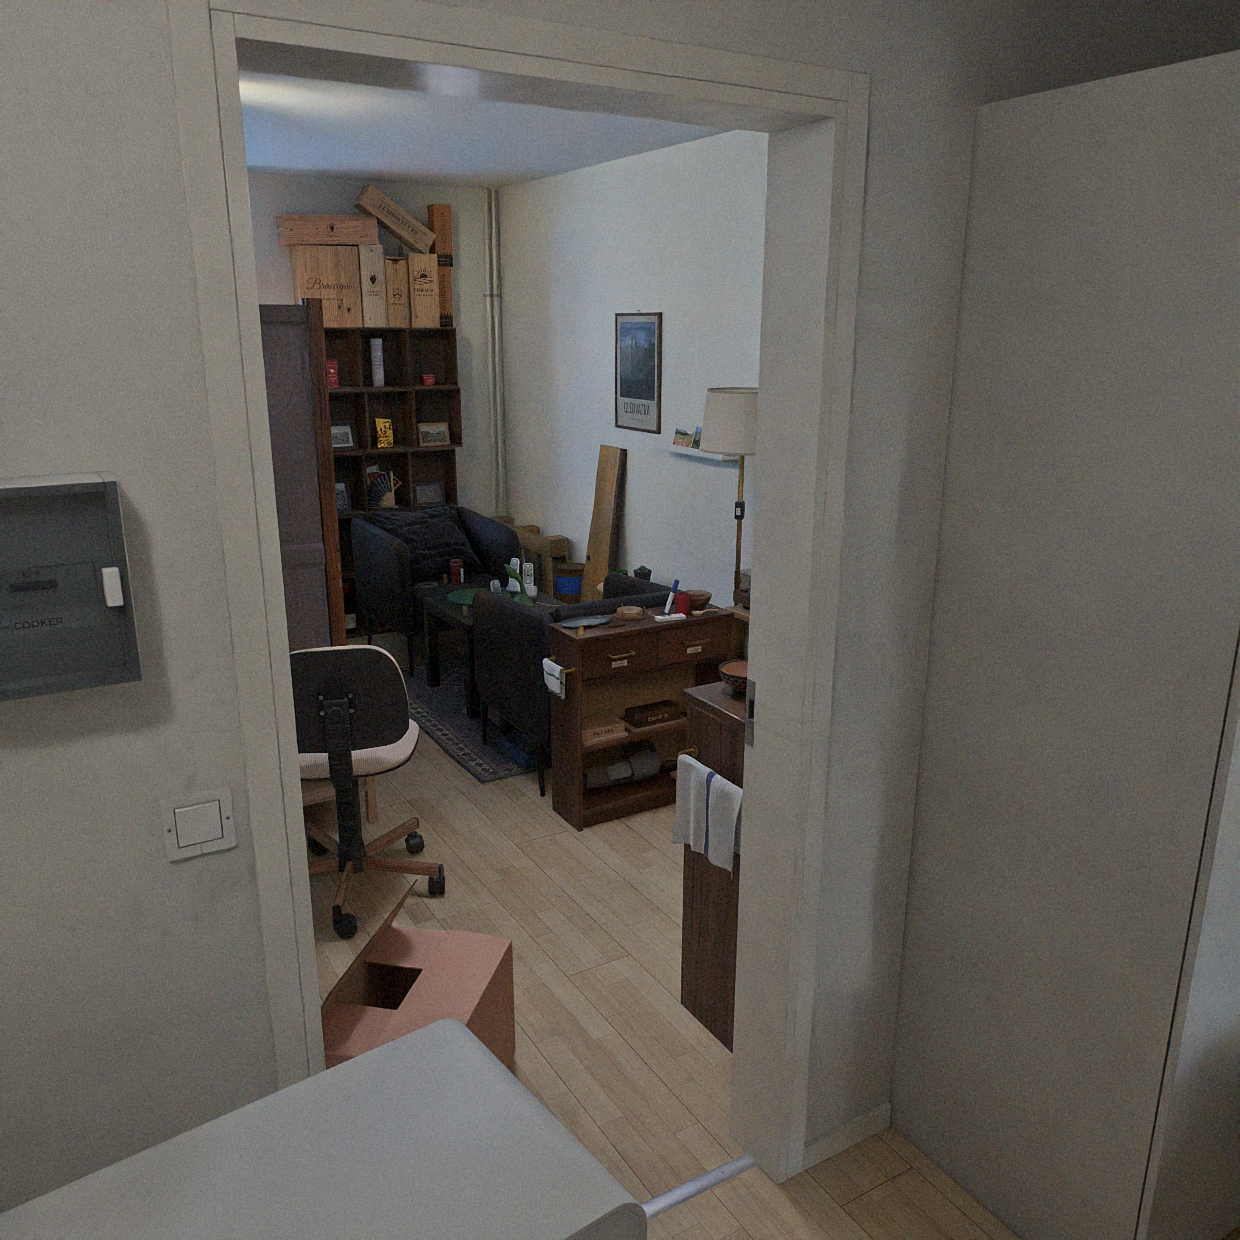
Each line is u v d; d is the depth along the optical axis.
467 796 3.983
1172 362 1.555
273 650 1.371
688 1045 2.613
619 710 3.920
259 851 1.427
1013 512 1.837
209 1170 1.101
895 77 1.686
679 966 2.934
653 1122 2.360
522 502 6.302
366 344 5.804
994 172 1.774
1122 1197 1.839
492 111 3.793
